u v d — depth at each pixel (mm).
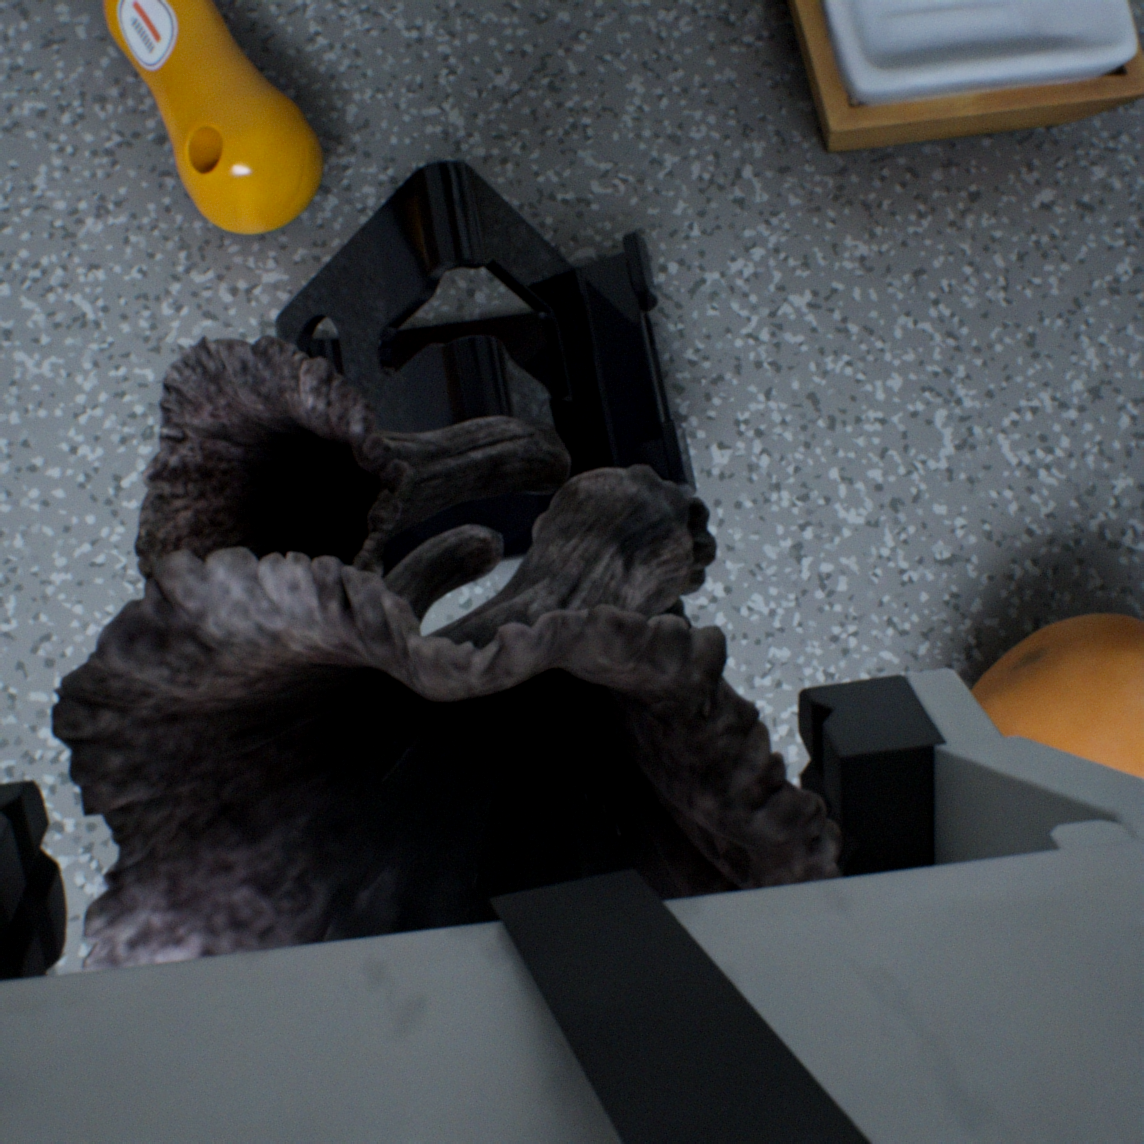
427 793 181
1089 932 98
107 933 160
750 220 484
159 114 479
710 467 462
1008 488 467
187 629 147
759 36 502
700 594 451
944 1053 90
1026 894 103
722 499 459
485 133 486
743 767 135
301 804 172
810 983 96
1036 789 132
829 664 449
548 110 489
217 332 462
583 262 476
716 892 145
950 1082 87
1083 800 128
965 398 474
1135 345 483
